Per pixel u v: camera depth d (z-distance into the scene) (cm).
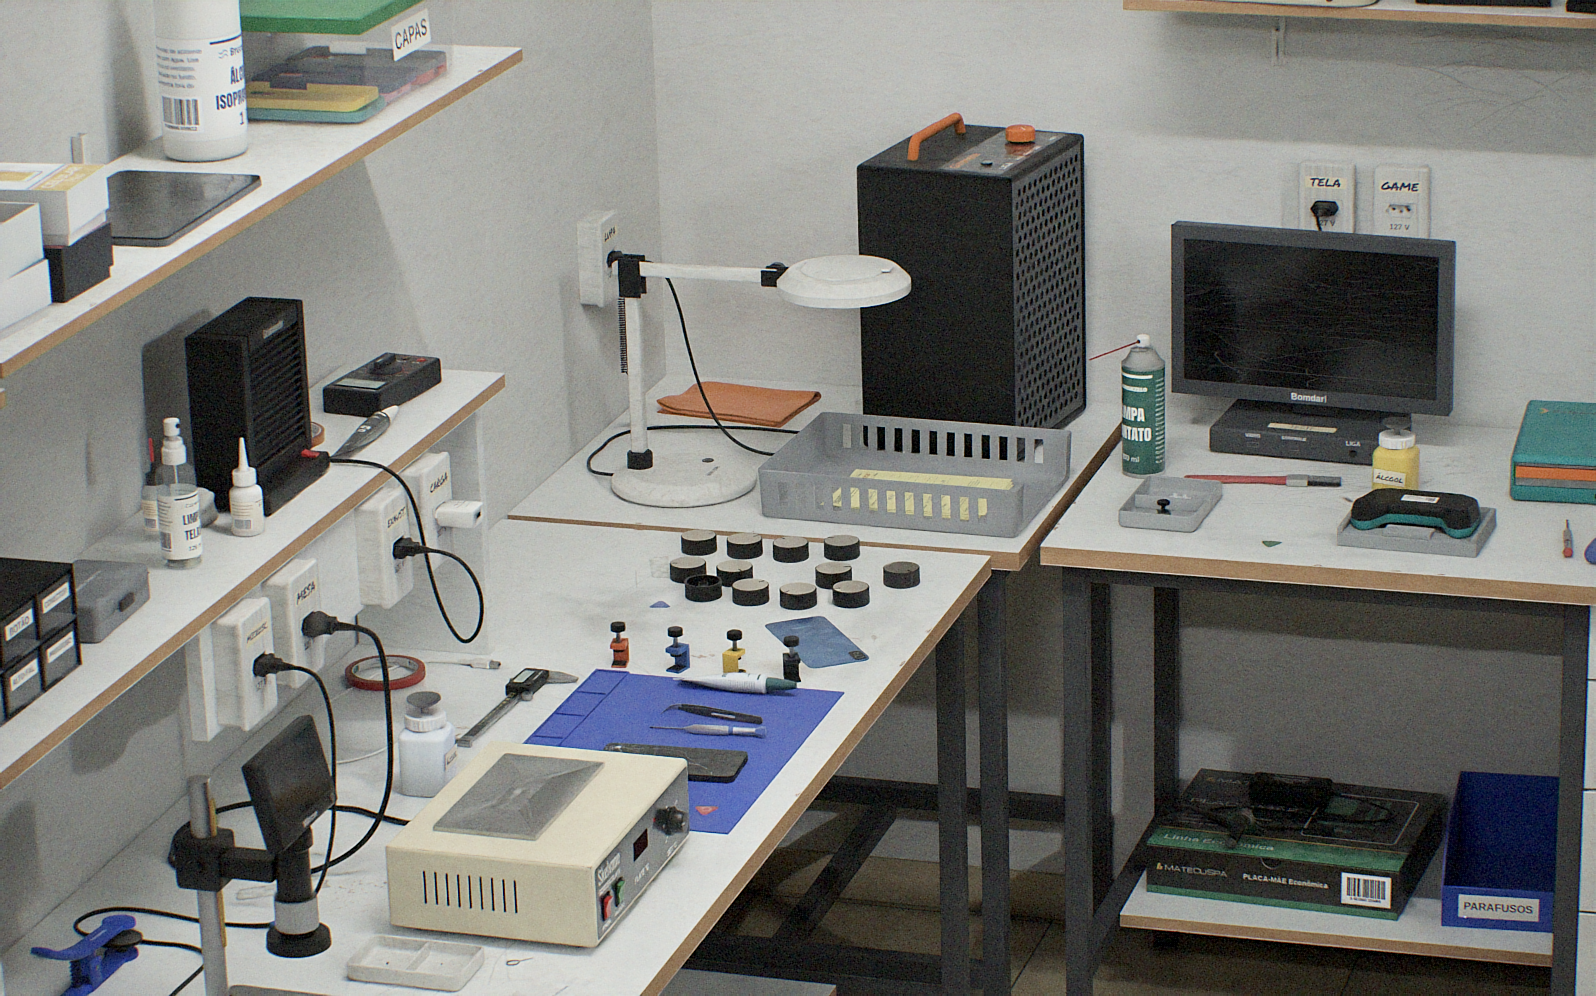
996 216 543.1
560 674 484.1
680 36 581.1
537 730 468.2
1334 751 586.0
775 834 442.2
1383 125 555.6
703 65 581.5
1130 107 565.2
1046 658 594.5
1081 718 532.9
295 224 471.8
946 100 572.6
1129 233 570.9
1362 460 549.5
